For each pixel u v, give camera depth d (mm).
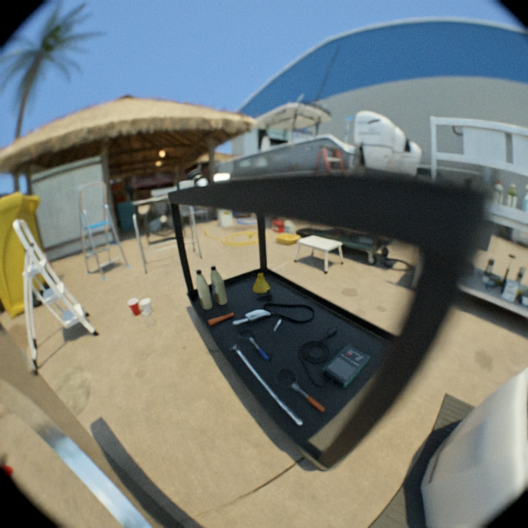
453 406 458
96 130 2254
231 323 976
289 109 5492
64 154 3310
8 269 785
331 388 593
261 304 1136
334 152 3891
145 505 165
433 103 8342
